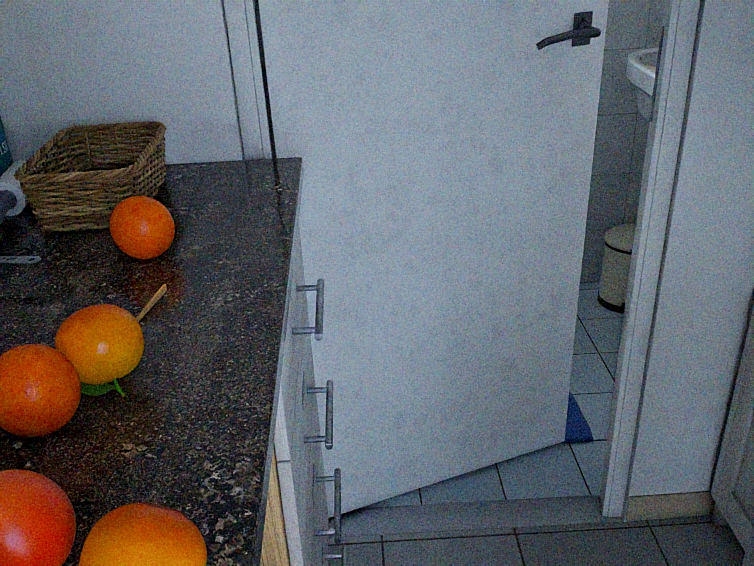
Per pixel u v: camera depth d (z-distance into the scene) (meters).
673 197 1.351
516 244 1.608
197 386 0.703
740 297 1.446
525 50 1.414
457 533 1.714
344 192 1.402
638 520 1.721
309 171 1.357
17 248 1.001
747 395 1.476
